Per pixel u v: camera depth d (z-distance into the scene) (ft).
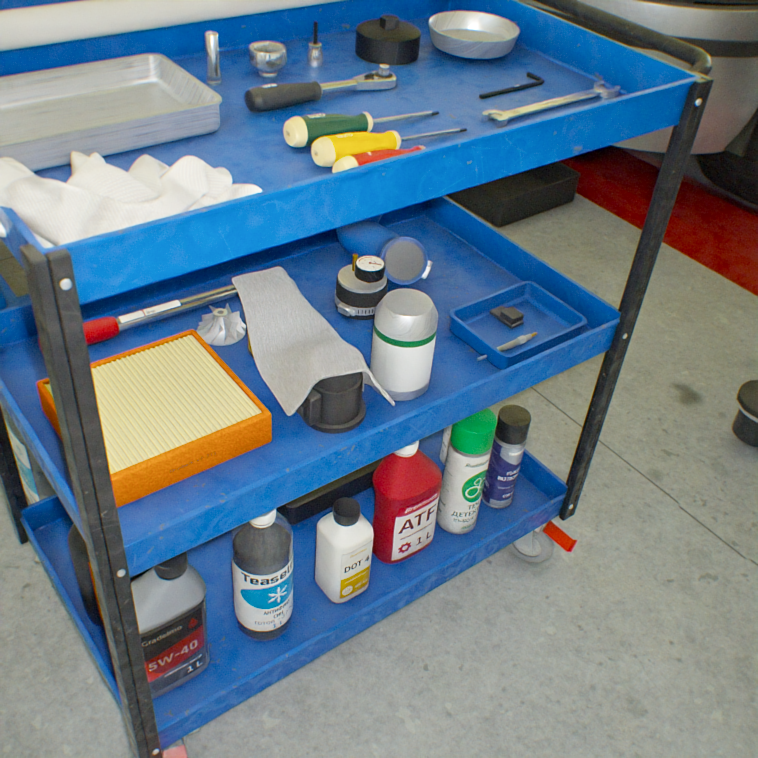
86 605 3.963
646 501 5.439
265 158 2.838
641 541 5.181
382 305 3.439
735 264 7.673
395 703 4.264
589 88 3.529
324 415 3.422
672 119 3.282
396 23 3.580
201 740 4.052
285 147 2.912
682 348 6.729
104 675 3.774
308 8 3.706
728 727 4.288
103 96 3.108
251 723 4.133
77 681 4.237
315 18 3.753
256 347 3.528
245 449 3.313
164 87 3.199
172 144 2.871
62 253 2.015
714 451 5.841
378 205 2.595
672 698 4.390
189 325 3.932
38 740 3.998
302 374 3.344
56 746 3.983
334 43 3.732
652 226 3.581
